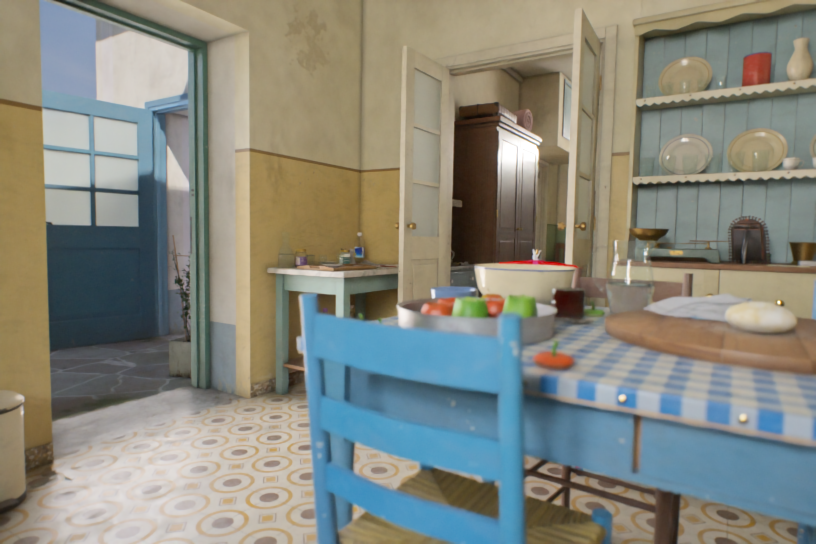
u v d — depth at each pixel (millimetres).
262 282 3041
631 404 654
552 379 707
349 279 2824
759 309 945
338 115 3539
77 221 4217
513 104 6242
